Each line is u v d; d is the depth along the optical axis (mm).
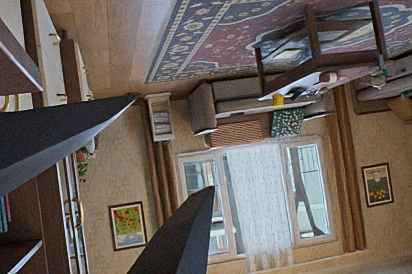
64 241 1432
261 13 2476
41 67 1460
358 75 2746
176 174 5160
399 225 5504
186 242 90
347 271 5259
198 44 2960
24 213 1354
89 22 2227
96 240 4984
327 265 5336
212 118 4262
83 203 4993
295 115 4757
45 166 97
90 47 2677
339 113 5366
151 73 3693
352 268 5310
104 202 5025
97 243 4984
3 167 68
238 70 4138
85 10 2054
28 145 74
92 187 5018
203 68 3798
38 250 1352
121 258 5008
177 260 86
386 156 5542
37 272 1347
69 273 1428
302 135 5405
